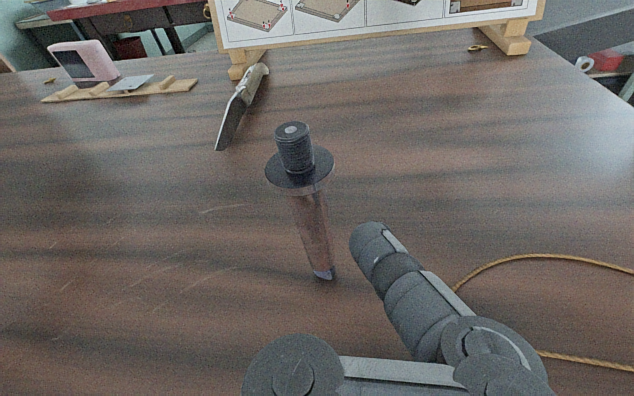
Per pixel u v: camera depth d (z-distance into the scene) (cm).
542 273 14.9
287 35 38.9
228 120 28.0
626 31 52.7
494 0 34.3
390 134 25.9
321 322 14.5
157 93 40.9
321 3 36.9
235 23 39.2
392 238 10.0
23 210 24.5
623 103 24.9
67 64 47.8
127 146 30.5
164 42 328.6
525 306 13.8
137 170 26.9
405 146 24.3
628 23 51.6
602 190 18.3
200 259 18.3
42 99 45.4
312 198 10.7
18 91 50.2
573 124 23.6
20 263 20.1
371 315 14.4
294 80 38.0
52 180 27.5
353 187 21.4
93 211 23.2
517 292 14.3
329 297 15.4
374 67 37.8
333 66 39.9
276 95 35.2
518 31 35.2
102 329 15.7
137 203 23.3
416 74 34.5
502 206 18.4
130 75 48.8
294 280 16.4
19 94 48.9
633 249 15.2
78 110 40.0
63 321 16.3
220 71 44.4
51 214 23.7
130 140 31.4
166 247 19.4
